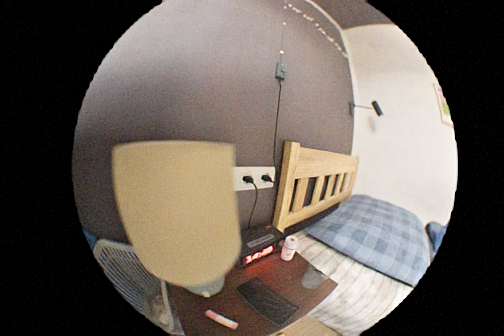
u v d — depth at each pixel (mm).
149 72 163
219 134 342
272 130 434
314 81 497
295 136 498
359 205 530
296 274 245
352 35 576
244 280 218
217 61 270
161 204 66
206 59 250
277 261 299
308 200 654
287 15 301
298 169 475
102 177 125
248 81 343
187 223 80
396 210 368
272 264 286
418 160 394
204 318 74
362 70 719
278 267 274
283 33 334
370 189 837
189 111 279
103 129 106
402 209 354
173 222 71
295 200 526
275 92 404
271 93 397
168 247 67
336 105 638
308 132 535
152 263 58
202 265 87
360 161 941
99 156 109
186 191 80
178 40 166
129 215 52
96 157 98
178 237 73
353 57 740
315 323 187
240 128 372
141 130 208
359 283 170
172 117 256
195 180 86
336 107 641
